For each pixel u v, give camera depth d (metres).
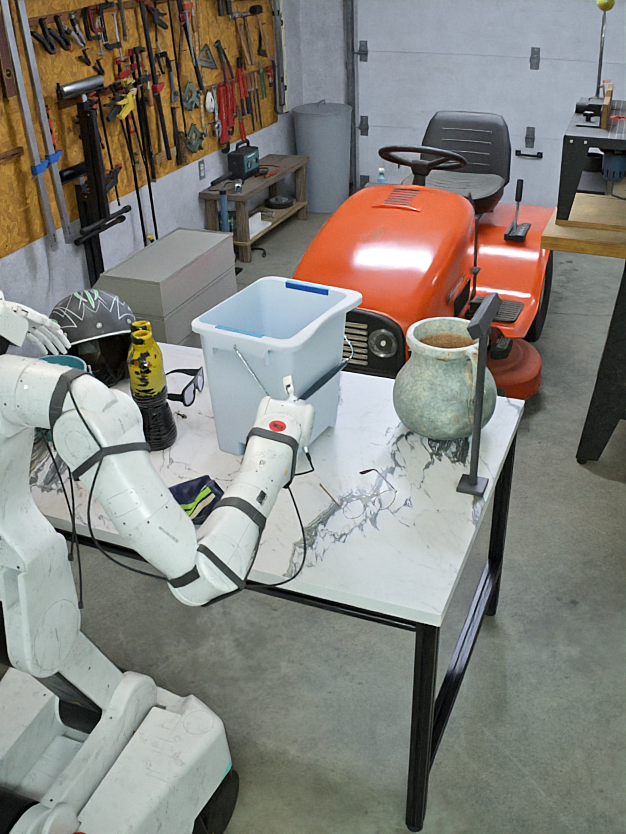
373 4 5.652
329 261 2.921
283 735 2.187
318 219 5.930
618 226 2.754
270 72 5.553
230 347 1.828
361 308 2.757
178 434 2.120
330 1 5.810
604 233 2.742
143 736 1.734
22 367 1.226
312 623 2.547
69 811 1.506
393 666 2.387
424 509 1.826
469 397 1.957
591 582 2.655
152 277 3.281
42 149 3.723
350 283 2.813
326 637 2.494
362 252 2.920
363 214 3.123
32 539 1.366
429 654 1.621
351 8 5.717
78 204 4.012
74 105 3.867
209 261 3.547
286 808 1.994
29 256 3.795
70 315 2.187
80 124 3.770
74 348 2.383
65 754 1.738
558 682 2.307
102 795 1.606
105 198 3.932
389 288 2.782
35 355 3.956
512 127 5.707
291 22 5.831
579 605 2.568
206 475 1.908
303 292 2.047
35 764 1.715
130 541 1.209
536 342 4.155
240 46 5.209
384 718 2.226
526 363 3.546
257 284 2.072
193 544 1.219
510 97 5.613
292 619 2.564
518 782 2.031
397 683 2.331
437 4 5.495
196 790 1.709
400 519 1.798
